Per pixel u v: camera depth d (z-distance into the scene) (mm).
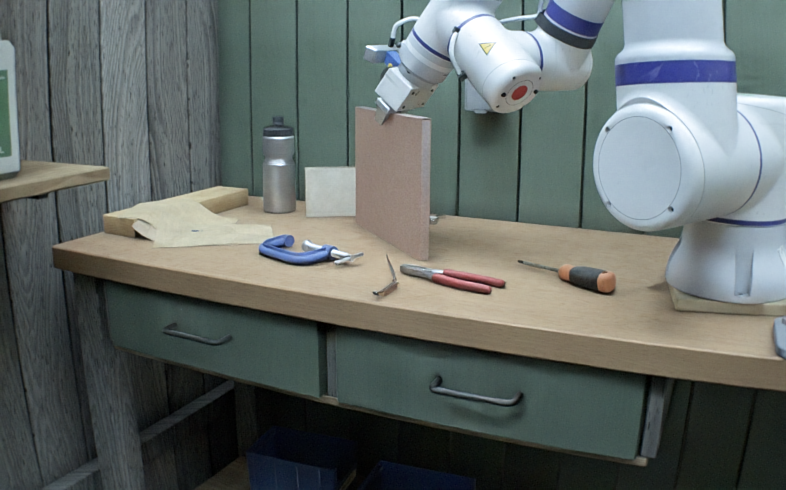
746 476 1454
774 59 1295
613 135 897
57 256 1331
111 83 1517
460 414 1046
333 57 1699
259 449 1785
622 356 906
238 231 1459
